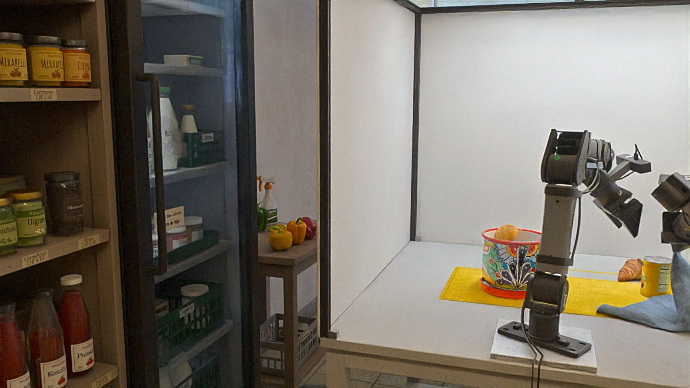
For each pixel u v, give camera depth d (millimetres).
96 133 1311
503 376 1273
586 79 2022
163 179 1358
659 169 1996
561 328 1410
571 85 2040
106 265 1358
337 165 1433
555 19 2023
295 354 2267
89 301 1396
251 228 1881
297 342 2279
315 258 2424
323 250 1350
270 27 2962
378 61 1724
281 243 2255
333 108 1383
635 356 1291
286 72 3166
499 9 2054
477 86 2136
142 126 1357
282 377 2348
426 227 2273
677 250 1480
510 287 1642
